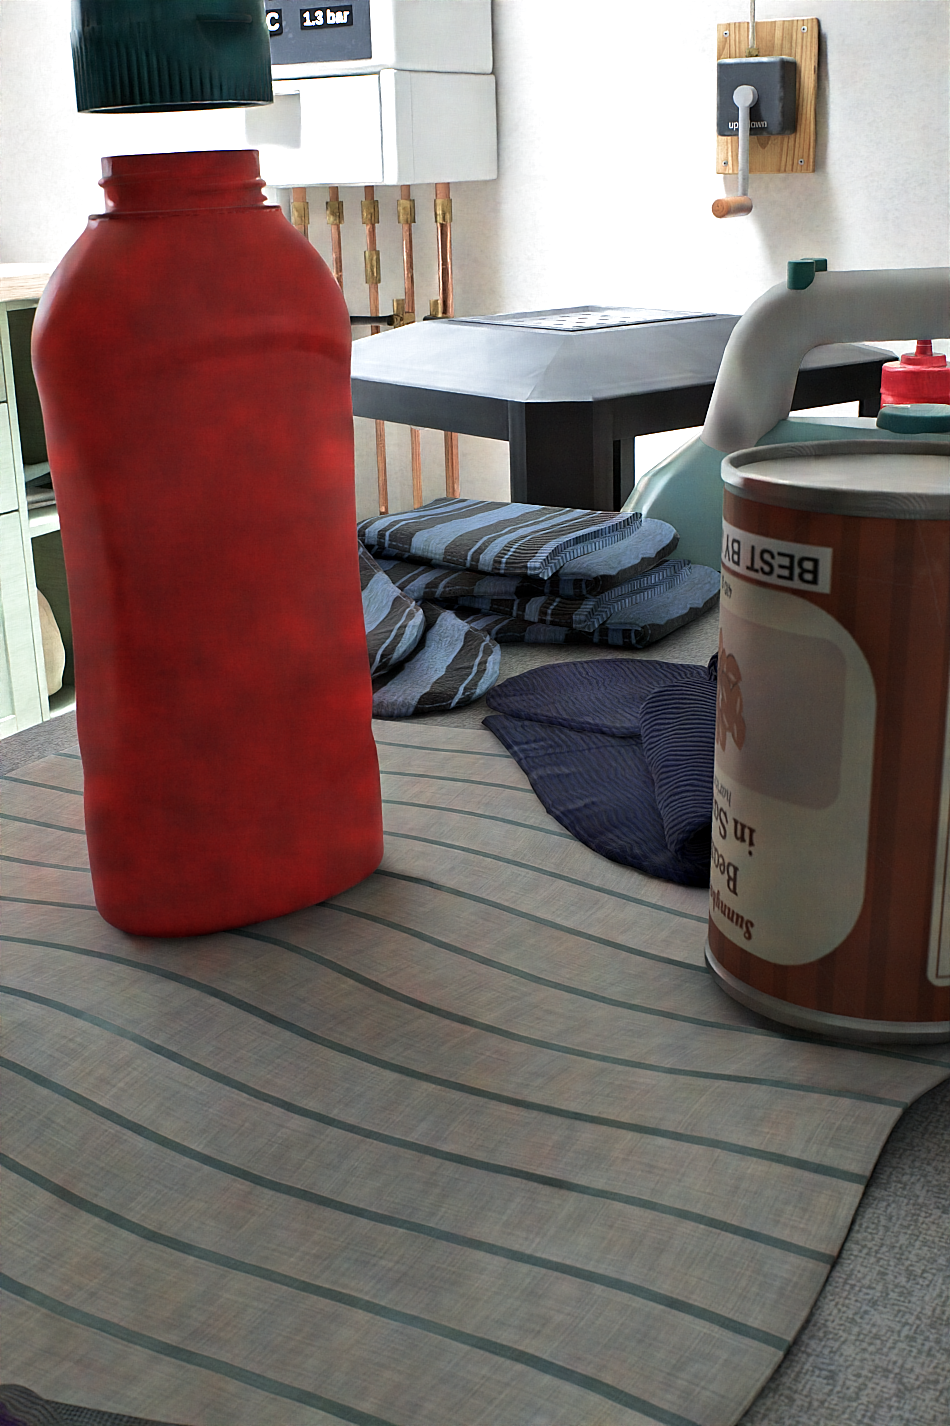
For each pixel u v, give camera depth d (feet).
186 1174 1.017
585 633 2.086
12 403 9.222
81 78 1.190
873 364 5.111
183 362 1.203
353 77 7.562
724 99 7.478
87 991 1.248
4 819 1.579
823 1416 0.807
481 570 2.112
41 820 1.575
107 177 1.213
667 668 1.952
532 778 1.624
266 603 1.283
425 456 9.068
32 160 9.813
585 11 7.942
